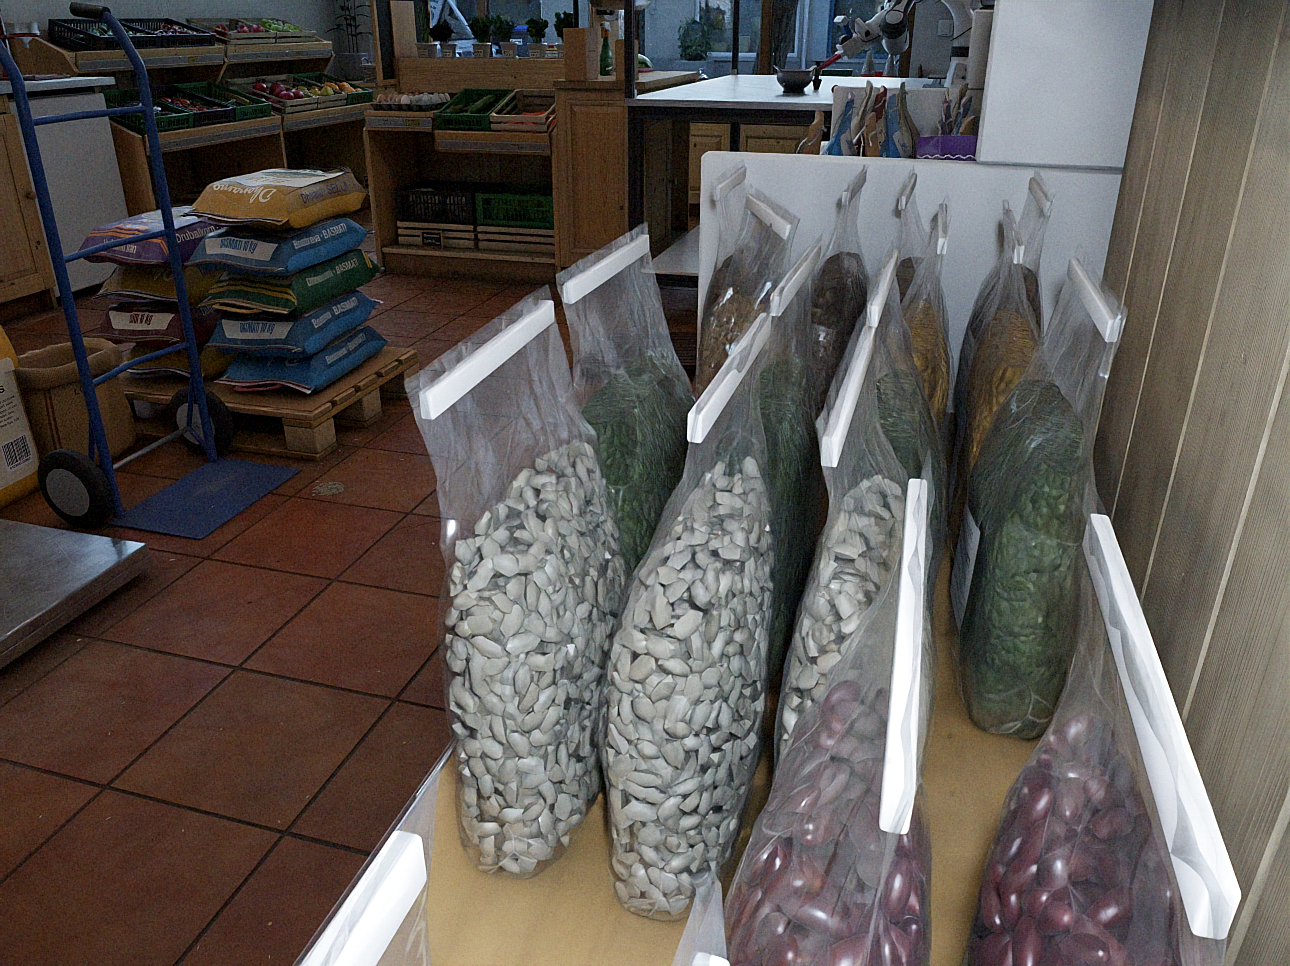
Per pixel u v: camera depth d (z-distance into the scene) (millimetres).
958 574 487
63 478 2263
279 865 1399
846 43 3696
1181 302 505
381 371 2964
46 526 2343
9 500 2439
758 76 4971
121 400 2697
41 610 1859
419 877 135
